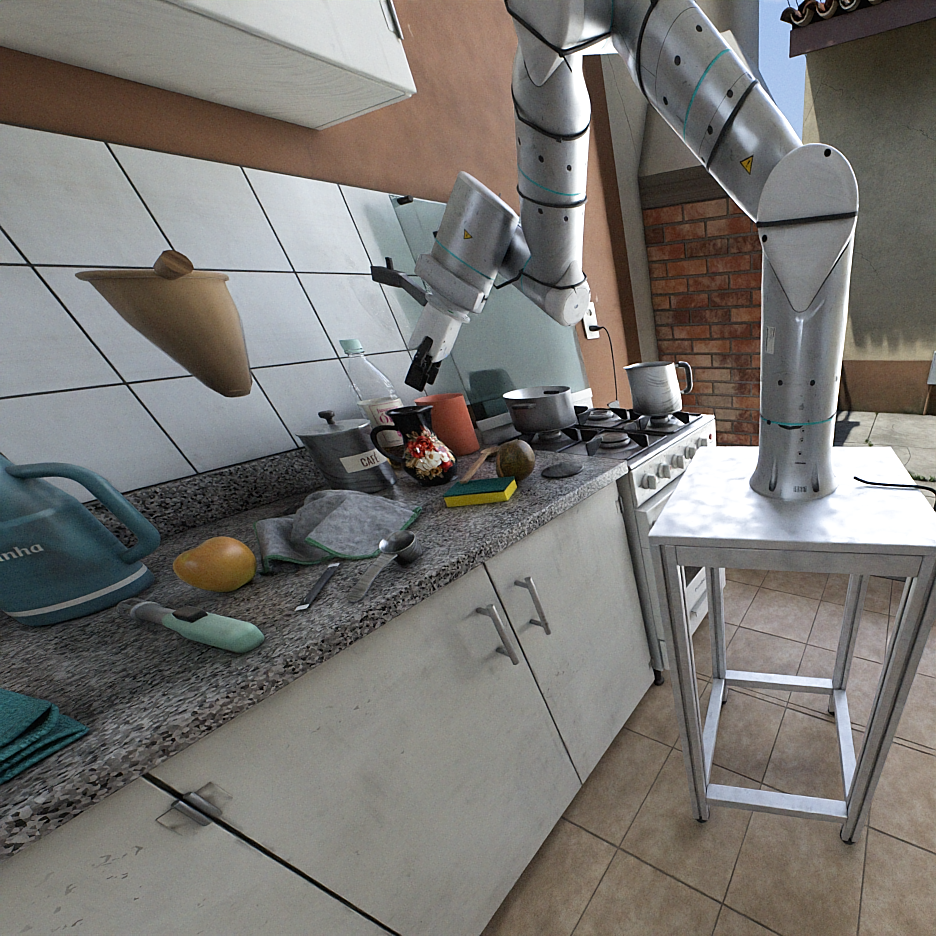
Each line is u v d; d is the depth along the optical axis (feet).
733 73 1.587
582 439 3.758
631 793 3.751
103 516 2.066
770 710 4.437
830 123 11.704
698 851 3.331
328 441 2.453
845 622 3.593
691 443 4.039
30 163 1.765
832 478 2.221
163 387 2.190
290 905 1.654
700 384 6.458
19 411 1.842
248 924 1.539
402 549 1.953
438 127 3.160
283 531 1.988
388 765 1.919
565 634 2.927
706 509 2.107
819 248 1.558
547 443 3.774
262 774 1.496
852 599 3.441
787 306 1.726
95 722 1.208
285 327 2.573
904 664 2.140
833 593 6.121
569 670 3.045
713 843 3.375
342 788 1.753
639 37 1.571
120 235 1.992
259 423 2.545
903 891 3.048
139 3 1.495
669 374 3.886
